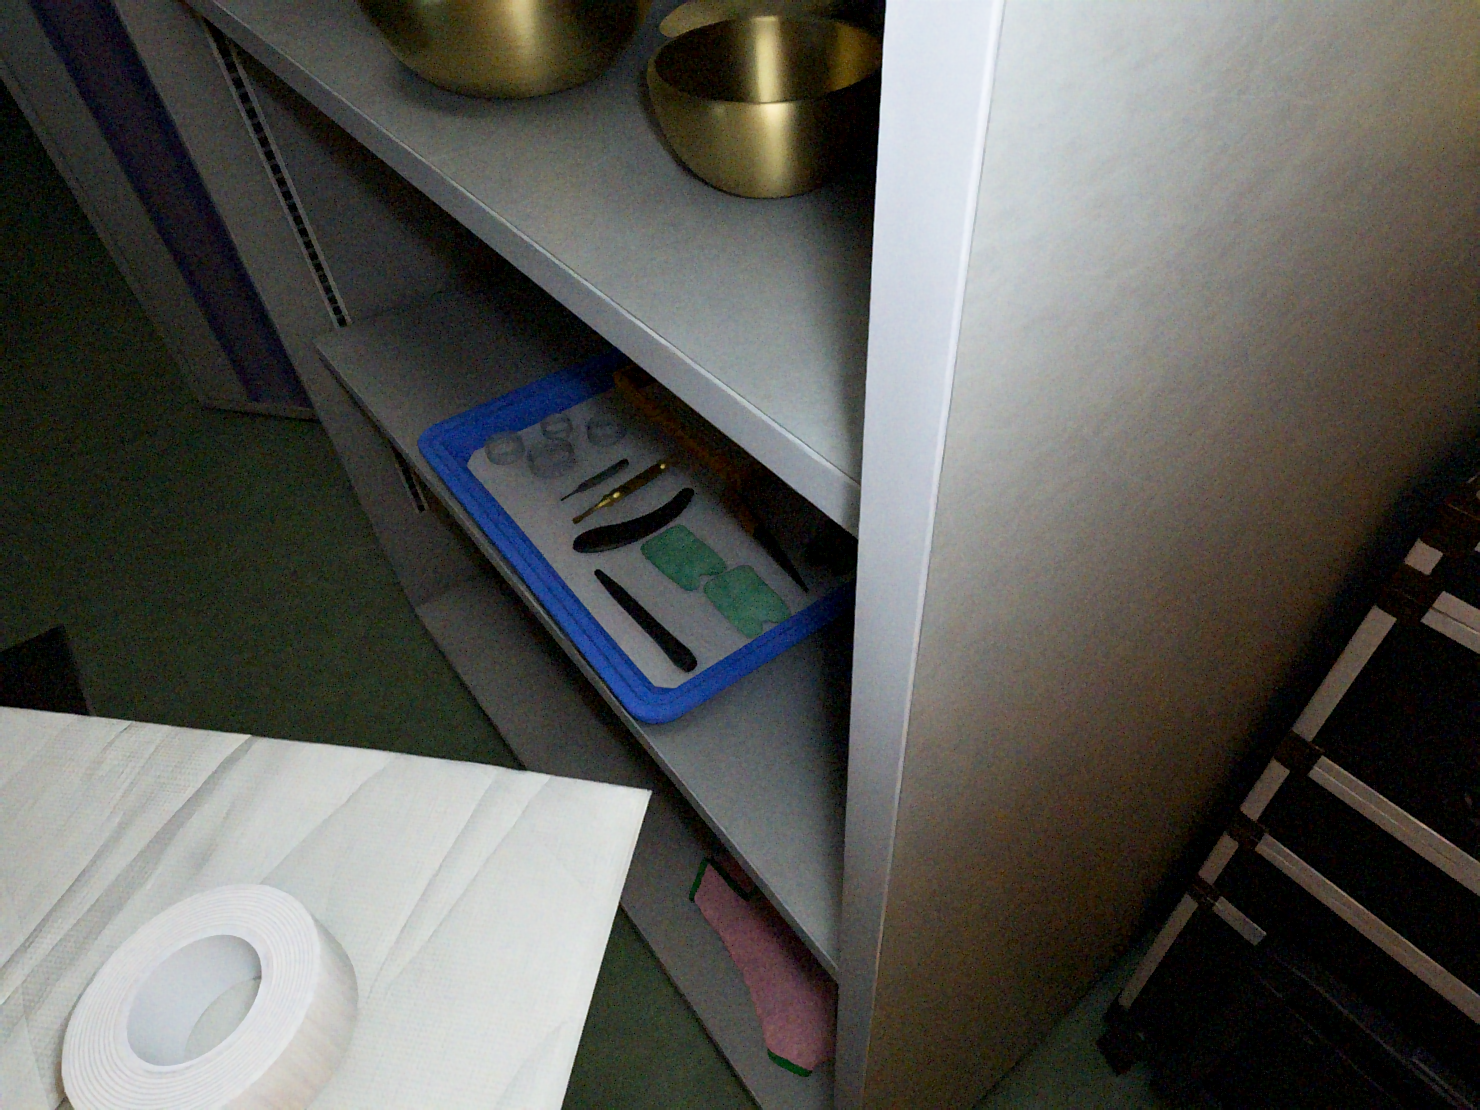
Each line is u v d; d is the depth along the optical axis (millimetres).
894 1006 443
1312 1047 725
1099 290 190
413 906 247
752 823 593
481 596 1316
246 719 1399
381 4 428
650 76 364
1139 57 156
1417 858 577
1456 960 592
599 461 839
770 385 302
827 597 687
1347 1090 737
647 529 767
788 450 287
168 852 262
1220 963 786
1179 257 203
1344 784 591
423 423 898
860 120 356
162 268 1693
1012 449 205
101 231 1659
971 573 228
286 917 220
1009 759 336
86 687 1457
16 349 2128
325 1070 216
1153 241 192
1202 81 171
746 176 364
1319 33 186
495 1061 220
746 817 596
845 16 510
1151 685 403
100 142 1532
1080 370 204
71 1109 219
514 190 408
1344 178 232
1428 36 216
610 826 261
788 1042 892
